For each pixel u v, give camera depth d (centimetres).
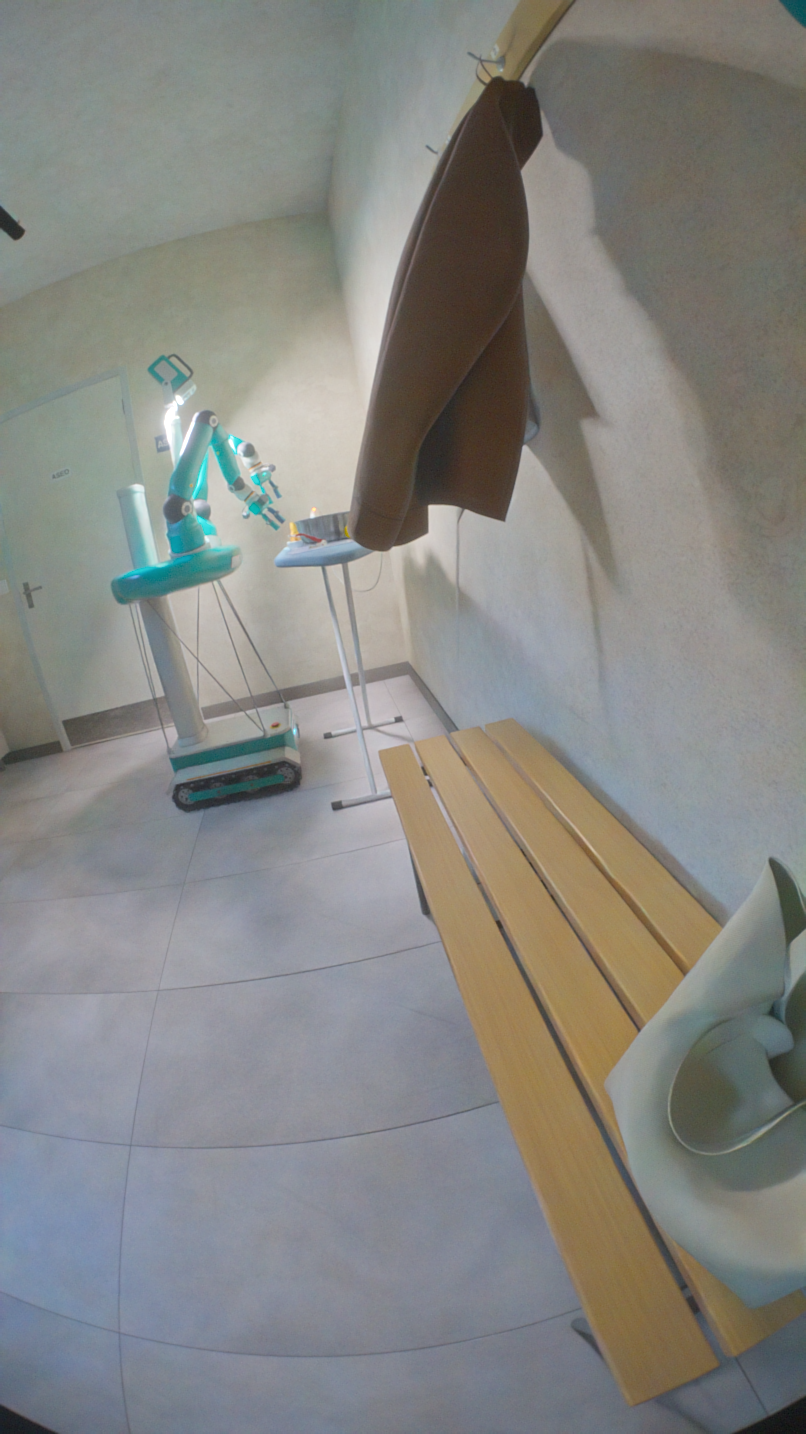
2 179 87.4
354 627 181.8
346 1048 85.7
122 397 224.9
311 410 248.2
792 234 21.1
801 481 33.1
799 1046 26.1
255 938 120.0
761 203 21.8
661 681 64.0
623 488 61.7
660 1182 18.7
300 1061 83.2
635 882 60.8
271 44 70.3
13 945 116.3
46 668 260.8
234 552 176.1
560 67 28.9
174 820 183.5
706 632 52.5
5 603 244.1
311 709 274.5
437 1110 69.4
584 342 58.2
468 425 53.1
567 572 84.7
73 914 132.0
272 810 181.6
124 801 203.8
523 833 76.9
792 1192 13.0
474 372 51.5
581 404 64.8
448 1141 62.8
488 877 68.9
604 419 60.7
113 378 220.6
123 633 264.9
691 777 60.2
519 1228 44.1
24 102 51.7
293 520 264.9
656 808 70.2
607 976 49.6
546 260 57.7
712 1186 17.0
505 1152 58.7
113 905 136.2
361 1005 96.3
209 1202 51.2
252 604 274.4
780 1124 19.8
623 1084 28.8
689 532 51.2
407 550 225.5
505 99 37.4
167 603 185.4
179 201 163.3
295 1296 34.2
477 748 106.6
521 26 25.5
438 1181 55.4
